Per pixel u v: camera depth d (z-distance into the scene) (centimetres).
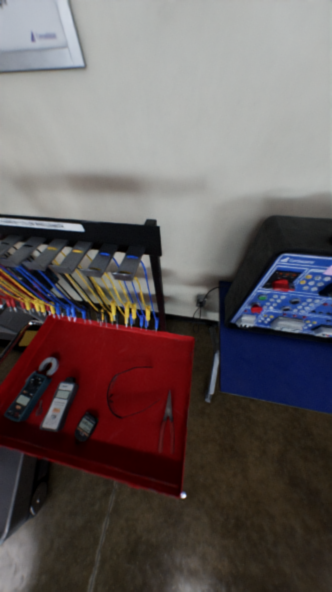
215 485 96.9
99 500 94.8
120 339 70.8
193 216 70.7
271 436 109.1
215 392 125.0
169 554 83.4
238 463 102.0
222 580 78.8
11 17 37.9
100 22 36.7
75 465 45.1
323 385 62.5
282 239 38.9
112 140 53.9
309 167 50.7
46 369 64.3
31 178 69.7
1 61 43.2
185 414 54.5
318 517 88.9
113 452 49.6
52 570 81.7
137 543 85.7
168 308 147.1
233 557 82.4
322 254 35.5
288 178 53.9
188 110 45.4
